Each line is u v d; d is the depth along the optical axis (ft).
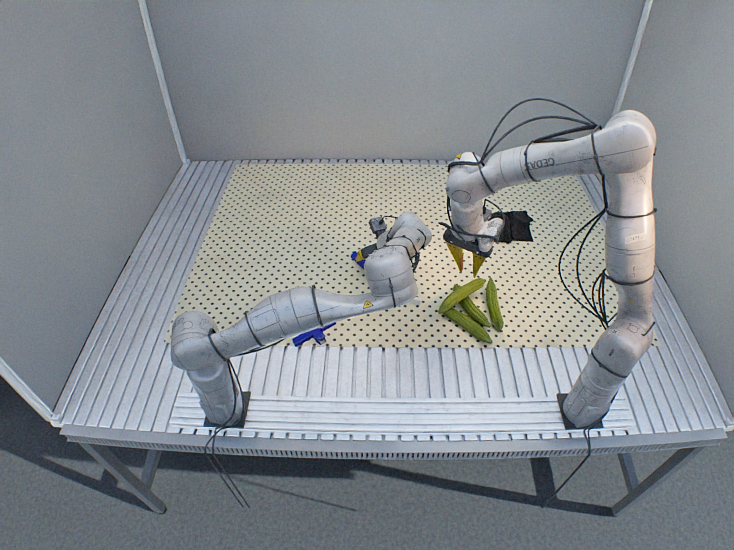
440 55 5.484
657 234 5.067
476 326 4.301
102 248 4.588
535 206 5.822
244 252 5.187
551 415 3.668
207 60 5.519
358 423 3.645
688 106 4.338
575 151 2.407
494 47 5.384
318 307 2.874
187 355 2.834
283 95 5.890
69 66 3.791
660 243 5.007
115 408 3.785
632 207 2.525
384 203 5.831
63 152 3.846
